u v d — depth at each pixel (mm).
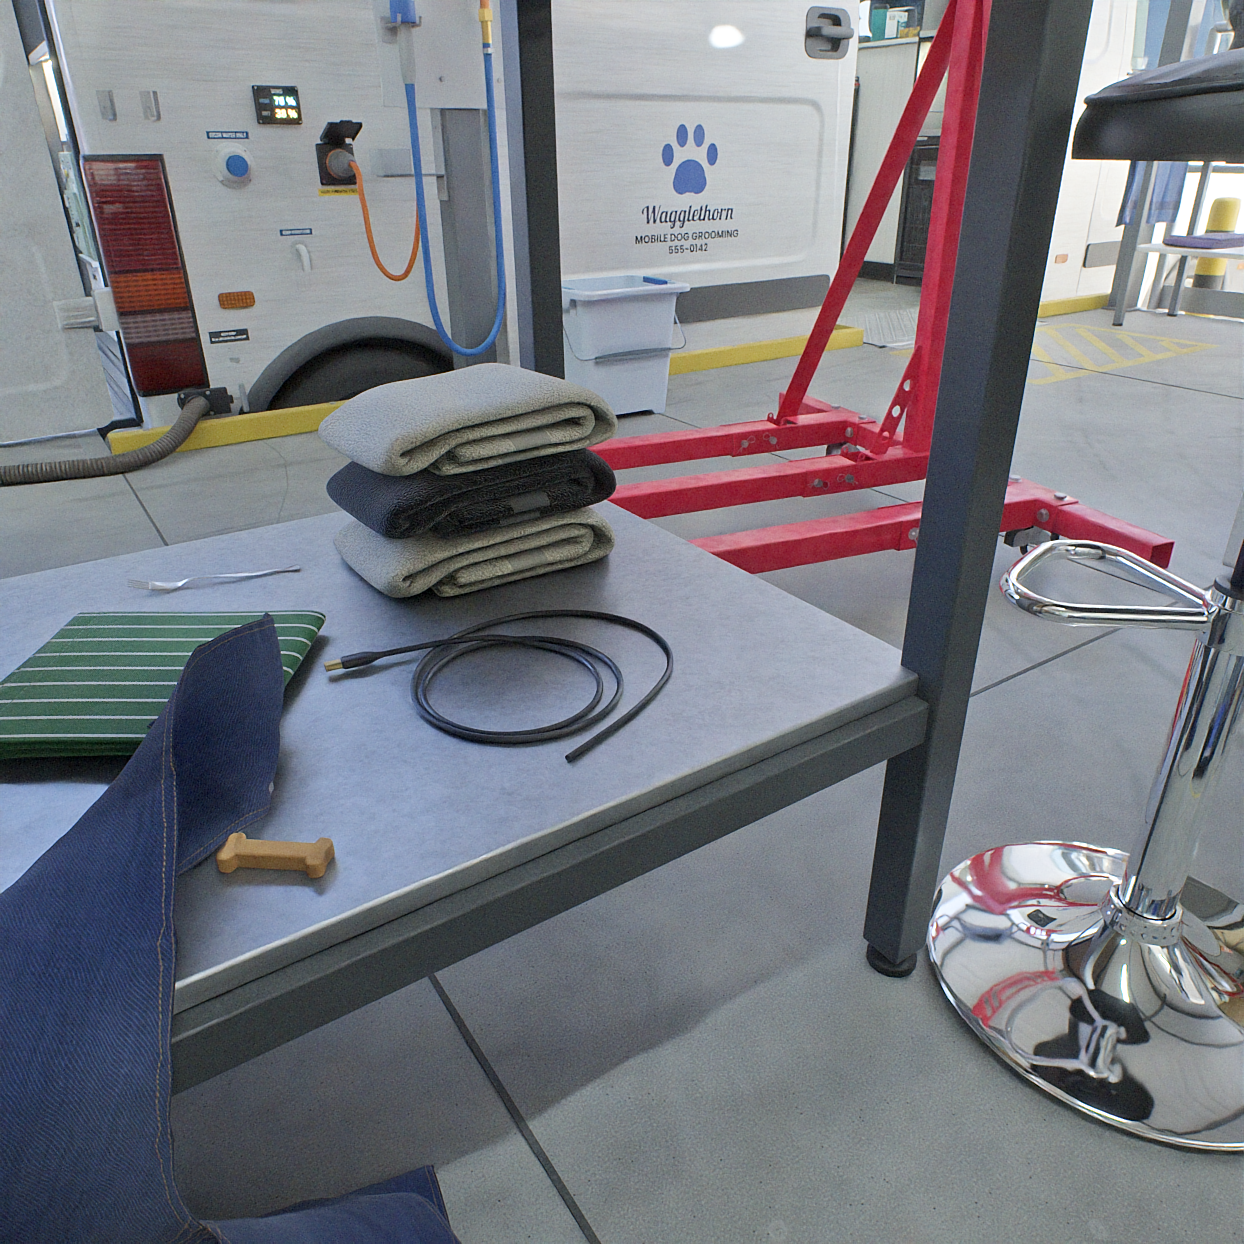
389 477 826
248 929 479
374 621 791
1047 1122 704
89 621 750
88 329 2344
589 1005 803
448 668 718
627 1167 675
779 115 3062
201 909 492
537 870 543
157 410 2460
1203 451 2232
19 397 2304
